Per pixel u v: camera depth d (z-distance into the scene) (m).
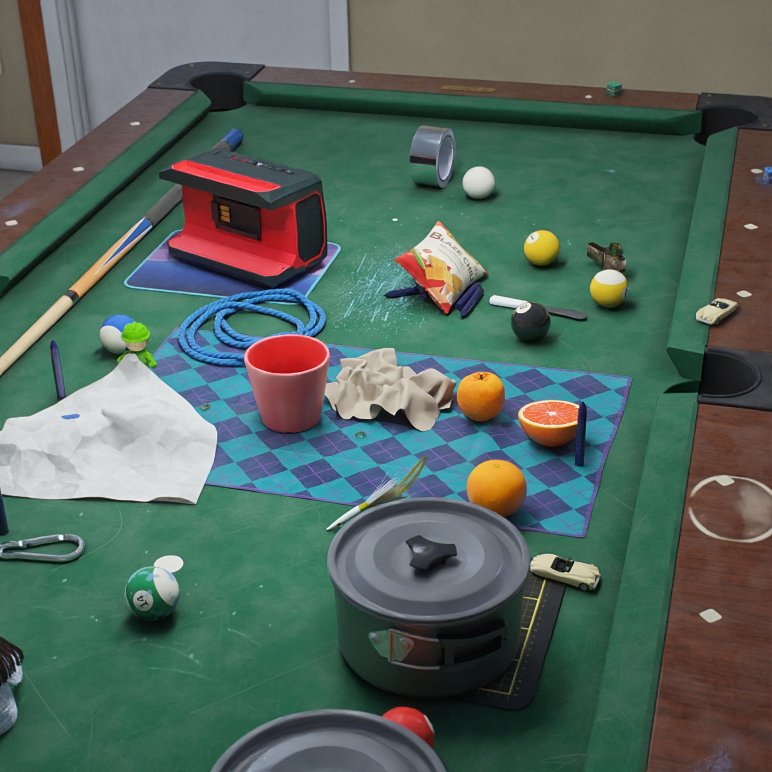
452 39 4.097
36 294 2.140
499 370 1.903
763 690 1.286
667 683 1.296
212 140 2.722
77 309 2.093
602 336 1.984
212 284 2.154
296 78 2.916
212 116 2.846
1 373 1.909
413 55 4.153
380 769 1.118
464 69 4.133
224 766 1.127
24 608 1.479
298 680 1.373
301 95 2.835
